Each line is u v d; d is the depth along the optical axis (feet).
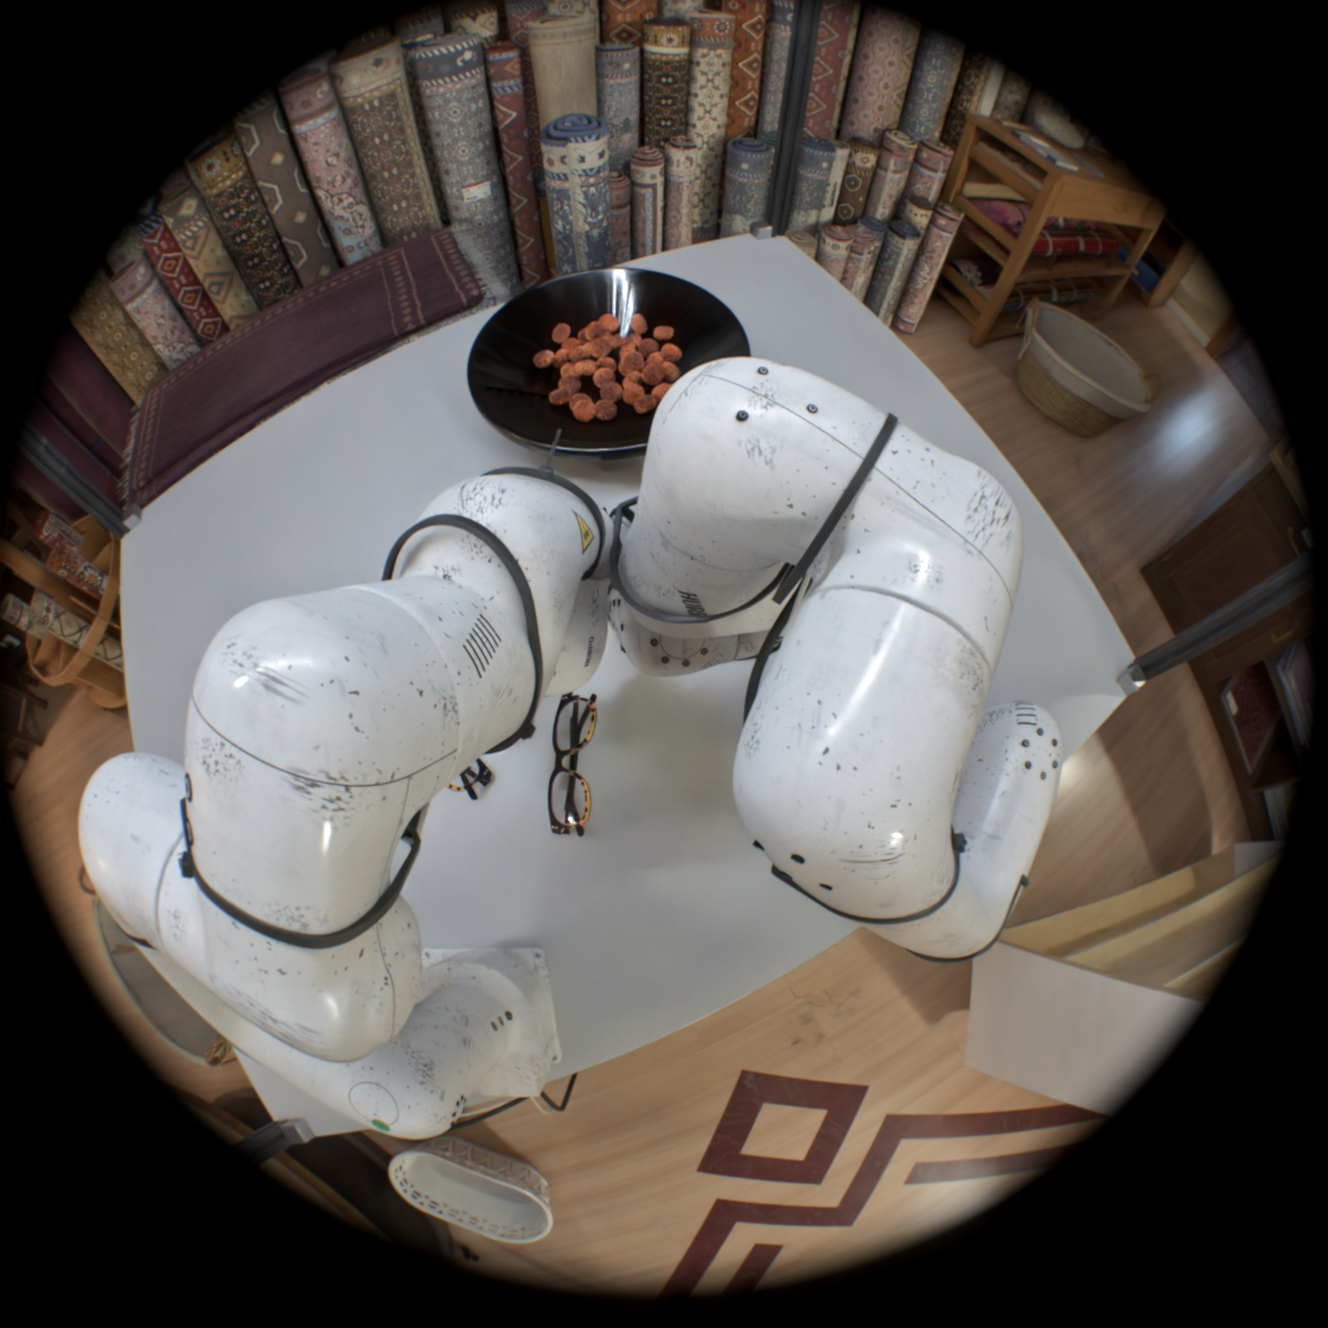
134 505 2.199
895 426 0.663
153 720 1.902
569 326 2.482
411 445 2.345
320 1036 0.417
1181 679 4.684
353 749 0.422
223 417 2.797
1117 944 2.631
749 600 1.007
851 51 3.251
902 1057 3.590
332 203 3.214
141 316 2.848
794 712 0.588
